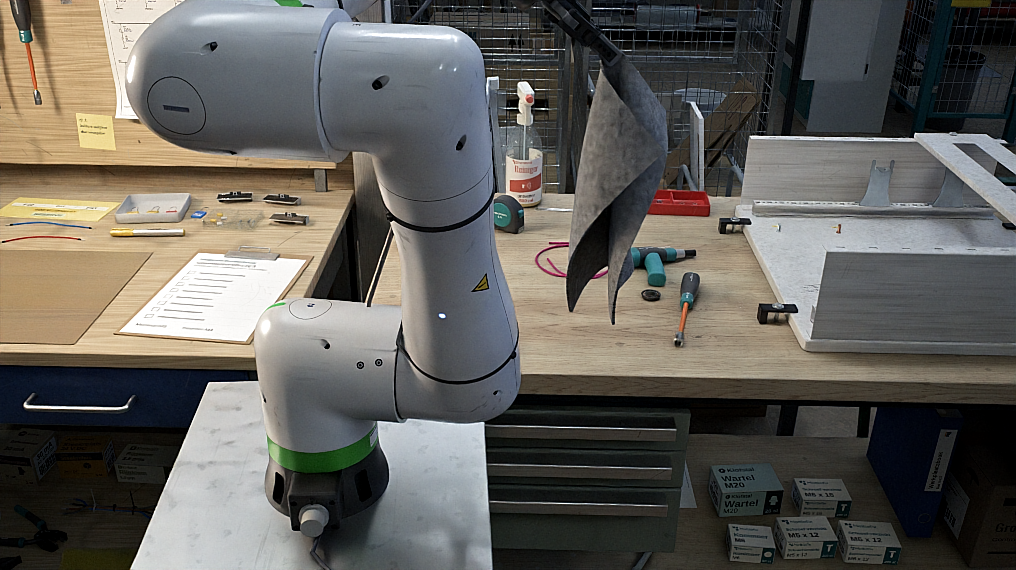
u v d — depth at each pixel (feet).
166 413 4.821
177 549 3.474
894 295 4.691
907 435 6.602
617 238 3.952
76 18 6.065
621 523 5.232
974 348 4.805
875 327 4.779
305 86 2.284
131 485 7.031
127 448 7.147
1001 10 23.455
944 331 4.779
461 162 2.457
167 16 2.411
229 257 5.617
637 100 3.800
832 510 6.706
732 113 13.429
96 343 4.730
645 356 4.787
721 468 6.872
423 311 2.961
